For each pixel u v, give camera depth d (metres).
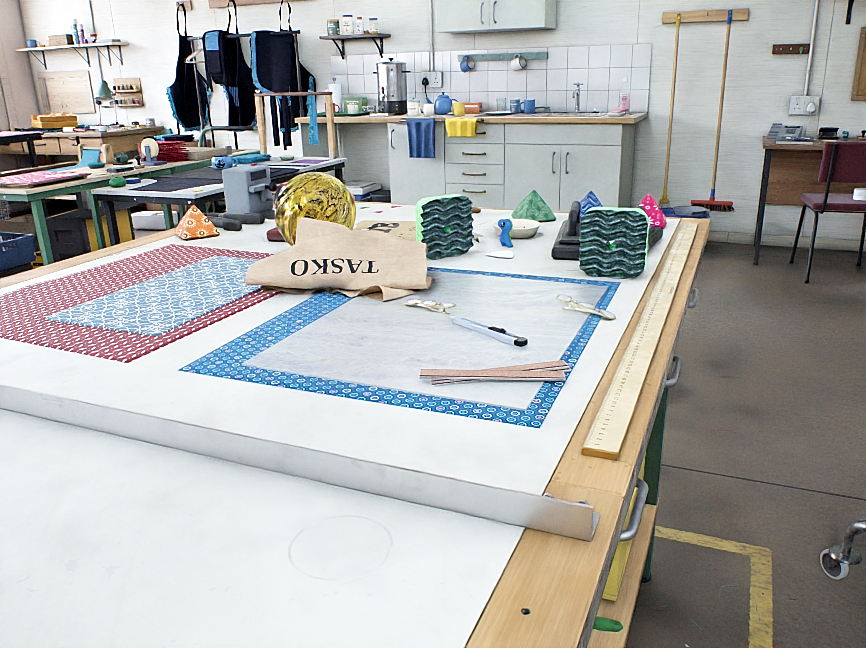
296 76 5.987
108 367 0.828
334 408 0.711
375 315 0.968
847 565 1.728
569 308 0.968
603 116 4.737
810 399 2.709
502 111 5.152
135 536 0.519
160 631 0.428
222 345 0.886
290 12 5.823
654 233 1.311
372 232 1.103
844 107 4.566
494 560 0.484
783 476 2.211
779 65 4.636
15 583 0.472
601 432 0.637
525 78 5.303
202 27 6.267
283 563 0.487
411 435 0.654
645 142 5.122
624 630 1.320
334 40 5.657
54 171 3.546
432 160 5.213
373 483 0.561
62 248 4.719
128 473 0.603
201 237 1.474
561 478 0.578
